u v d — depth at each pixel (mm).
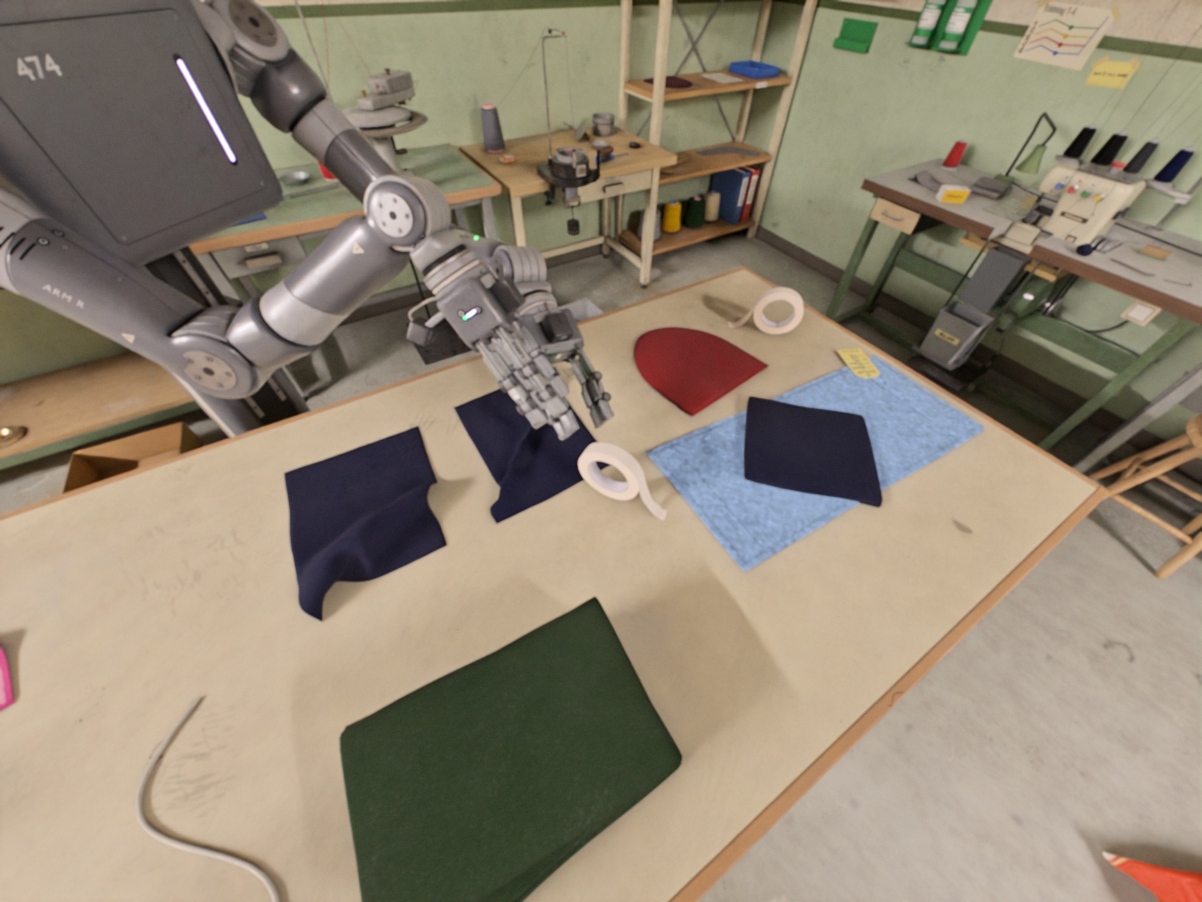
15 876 379
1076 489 676
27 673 479
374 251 456
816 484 651
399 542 585
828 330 934
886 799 1125
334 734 450
